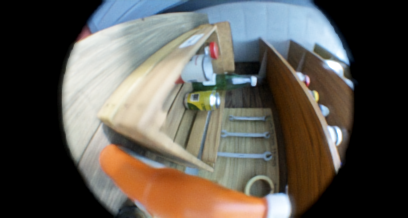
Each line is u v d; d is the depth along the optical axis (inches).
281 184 9.81
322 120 5.80
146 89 3.48
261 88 24.34
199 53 15.76
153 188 2.42
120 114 2.89
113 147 4.22
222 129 18.43
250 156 13.03
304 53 17.84
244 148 15.01
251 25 25.86
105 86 4.43
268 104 20.48
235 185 11.38
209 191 2.64
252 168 12.48
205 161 11.33
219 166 13.93
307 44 23.04
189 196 2.28
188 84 15.12
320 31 17.26
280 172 11.10
